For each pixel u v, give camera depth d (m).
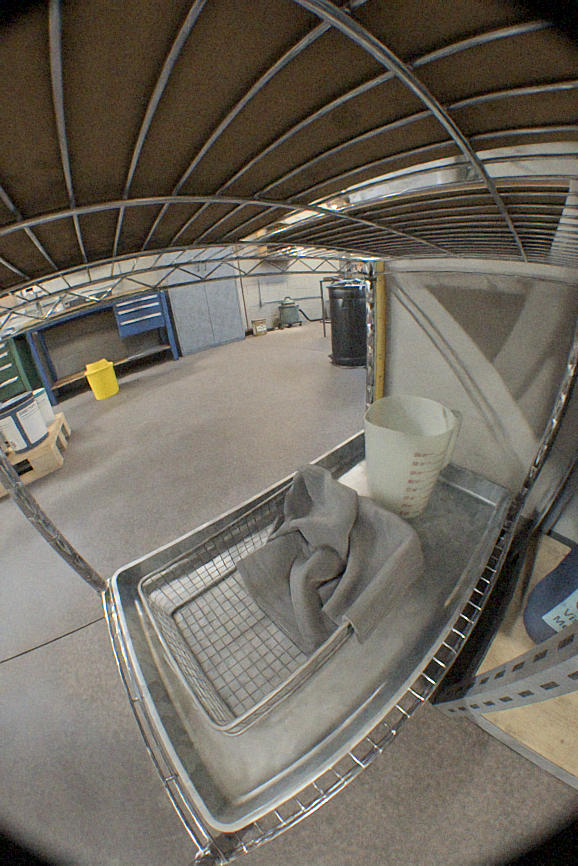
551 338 0.273
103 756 0.169
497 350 0.363
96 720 0.222
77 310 0.223
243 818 0.072
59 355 2.359
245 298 3.623
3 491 0.821
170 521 0.681
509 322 0.325
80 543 0.606
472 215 0.126
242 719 0.131
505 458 0.414
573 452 0.288
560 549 0.303
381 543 0.307
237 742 0.156
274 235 0.224
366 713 0.165
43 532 0.250
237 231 0.191
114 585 0.302
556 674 0.078
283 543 0.351
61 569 0.518
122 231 0.124
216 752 0.144
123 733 0.214
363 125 0.052
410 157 0.070
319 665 0.196
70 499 0.790
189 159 0.068
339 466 0.564
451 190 0.096
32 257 0.100
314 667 0.195
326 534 0.312
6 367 1.585
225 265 2.806
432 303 0.433
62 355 2.383
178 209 0.117
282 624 0.277
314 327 3.660
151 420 1.342
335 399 1.278
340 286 1.456
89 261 0.146
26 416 0.859
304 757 0.138
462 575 0.290
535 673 0.094
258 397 1.421
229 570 0.362
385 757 0.180
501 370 0.370
